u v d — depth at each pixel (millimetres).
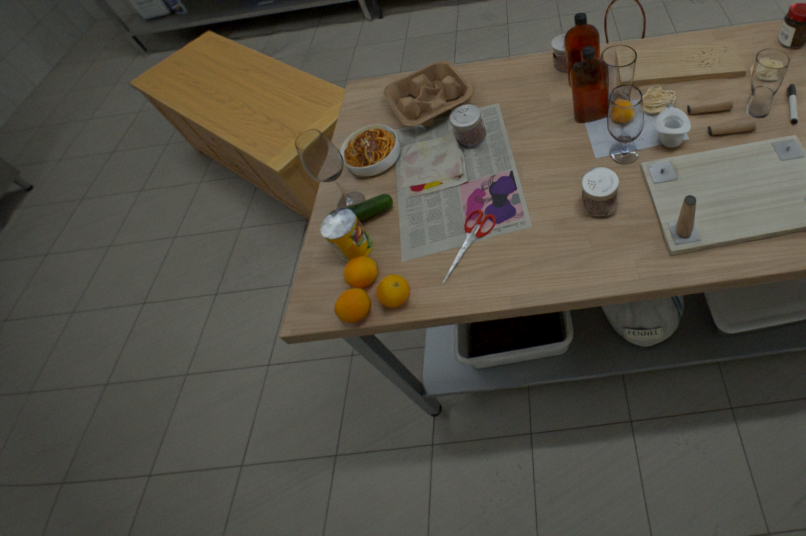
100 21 3778
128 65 3315
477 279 1024
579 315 1611
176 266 2184
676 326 1471
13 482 1654
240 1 3301
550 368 1511
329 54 3123
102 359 1928
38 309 2113
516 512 1466
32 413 1812
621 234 1057
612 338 1550
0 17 3086
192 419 1741
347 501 1529
